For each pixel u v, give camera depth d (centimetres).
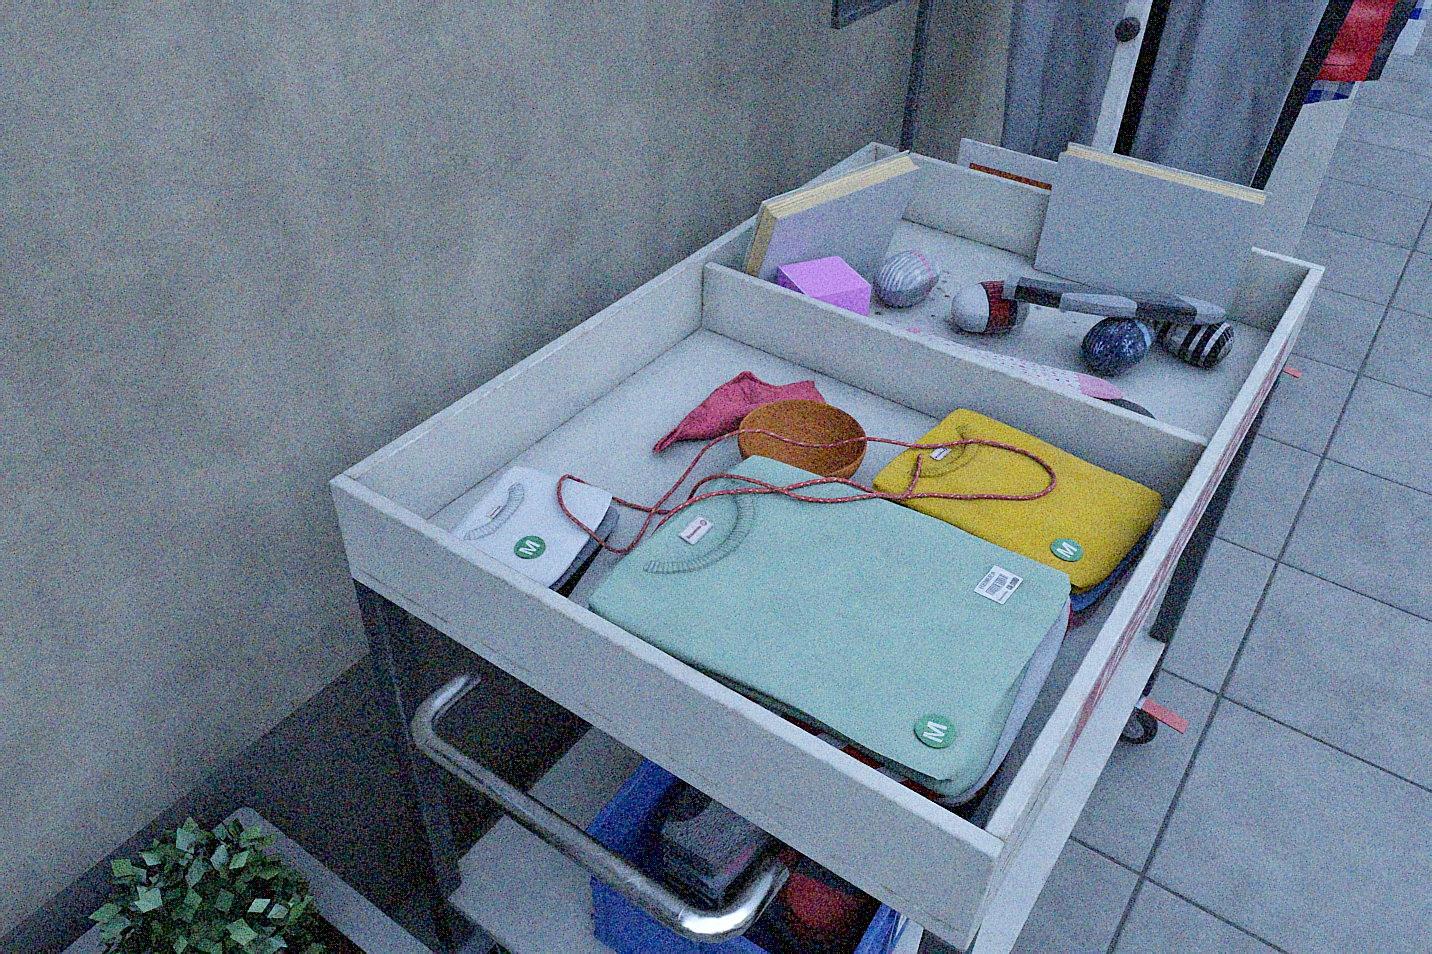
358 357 104.6
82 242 78.6
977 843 64.7
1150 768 168.3
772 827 76.4
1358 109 401.6
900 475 98.6
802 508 89.5
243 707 109.4
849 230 128.2
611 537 98.3
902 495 93.6
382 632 97.8
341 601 115.4
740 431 101.6
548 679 84.4
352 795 129.7
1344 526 215.0
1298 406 247.6
